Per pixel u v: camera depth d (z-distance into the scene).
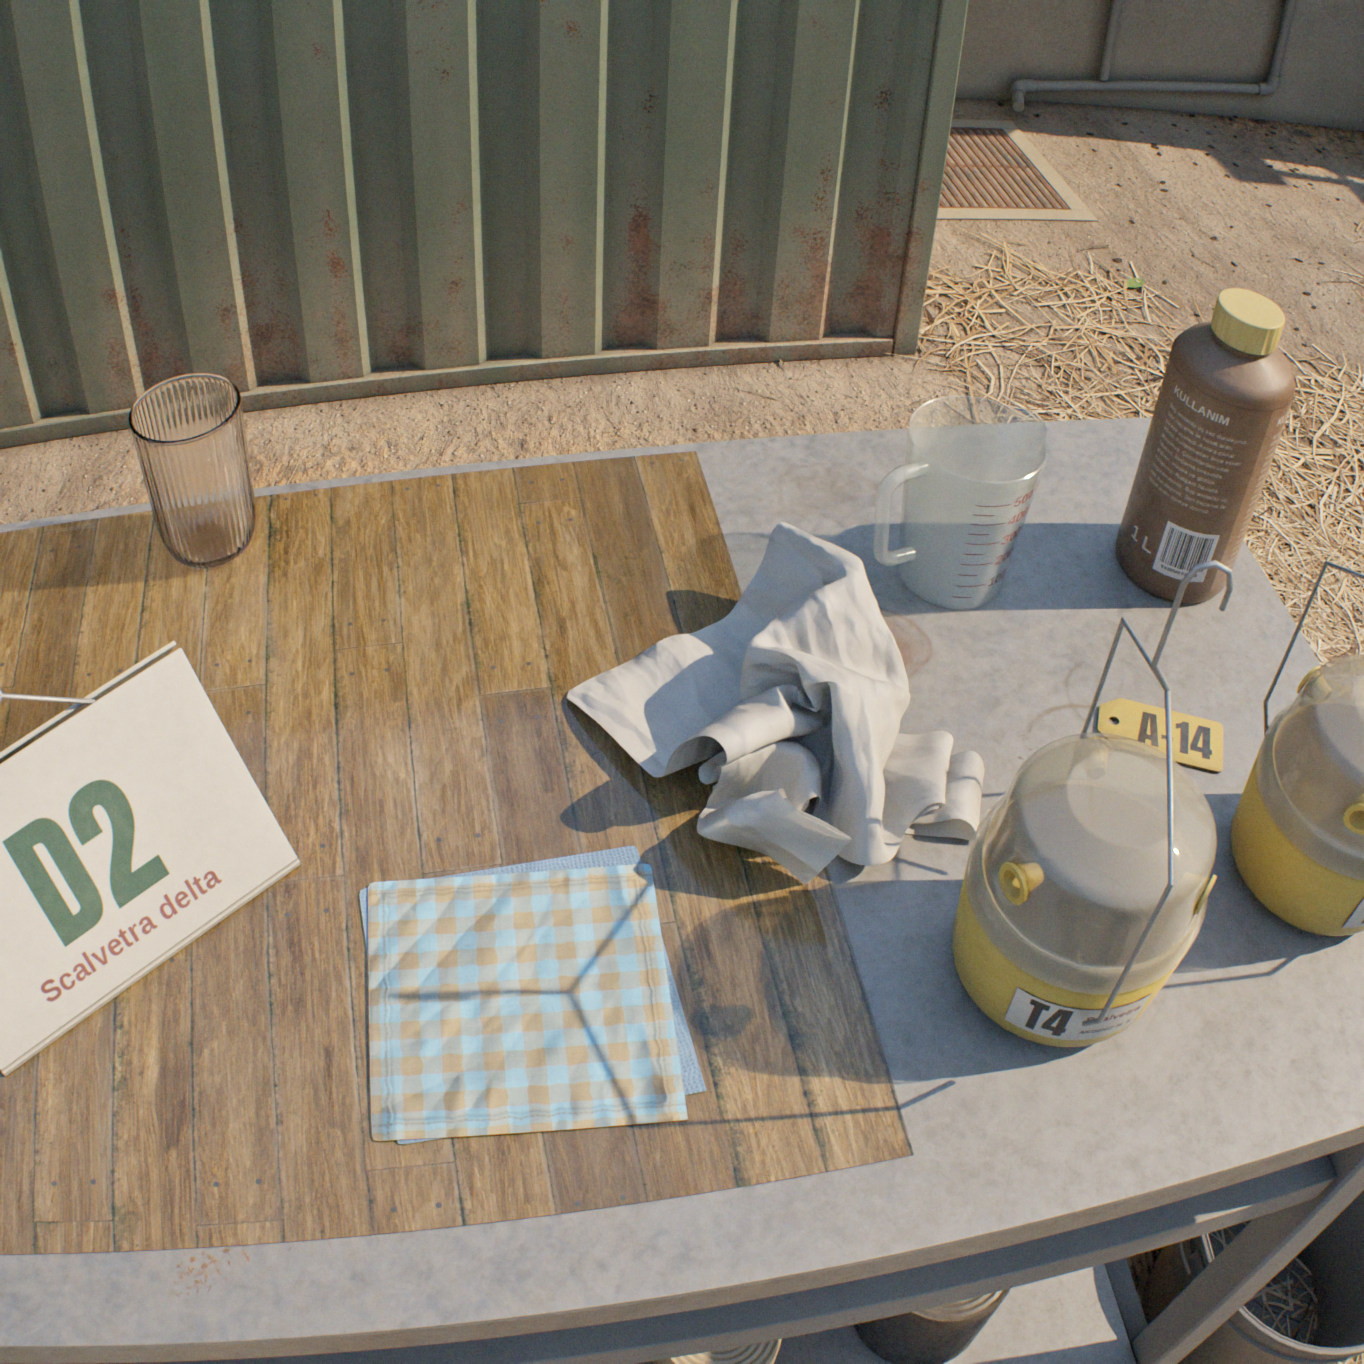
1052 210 3.125
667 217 2.361
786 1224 0.683
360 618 0.956
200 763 0.782
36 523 1.017
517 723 0.898
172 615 0.952
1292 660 0.969
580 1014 0.758
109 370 2.344
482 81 2.126
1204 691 0.944
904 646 0.960
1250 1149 0.710
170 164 2.090
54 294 2.223
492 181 2.268
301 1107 0.712
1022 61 3.497
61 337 2.292
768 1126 0.719
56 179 2.053
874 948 0.798
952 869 0.836
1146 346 2.738
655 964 0.782
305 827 0.836
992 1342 1.227
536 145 2.218
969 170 3.243
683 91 2.188
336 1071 0.728
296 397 2.470
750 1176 0.699
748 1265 0.667
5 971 0.709
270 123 2.097
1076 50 3.488
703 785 0.871
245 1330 0.626
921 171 2.364
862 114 2.292
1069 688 0.940
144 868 0.760
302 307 2.347
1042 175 3.256
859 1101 0.730
